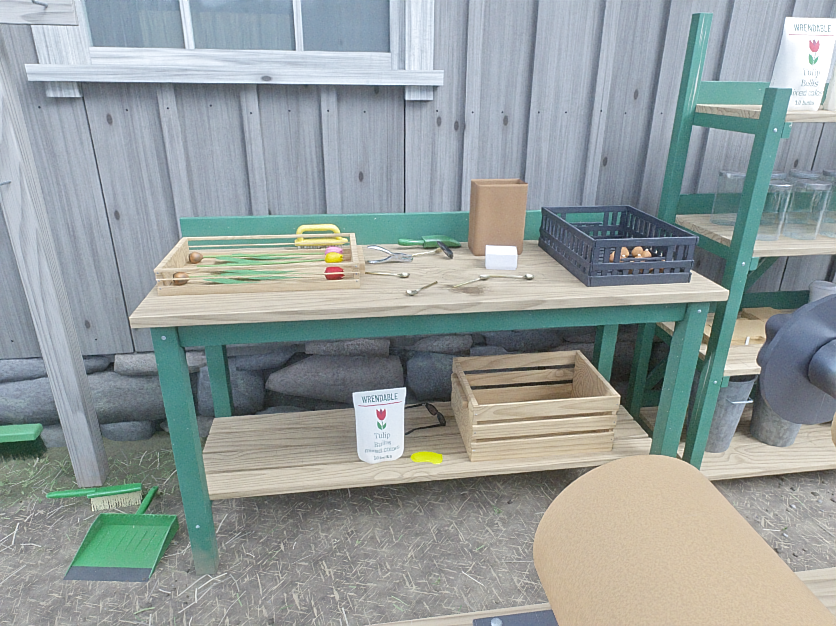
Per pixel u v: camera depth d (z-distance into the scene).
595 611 0.345
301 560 1.709
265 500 1.945
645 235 1.785
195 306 1.373
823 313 0.239
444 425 1.913
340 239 1.797
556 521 0.409
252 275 1.454
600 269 1.521
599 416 1.776
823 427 2.183
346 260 1.699
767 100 1.469
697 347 1.607
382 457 1.747
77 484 2.001
